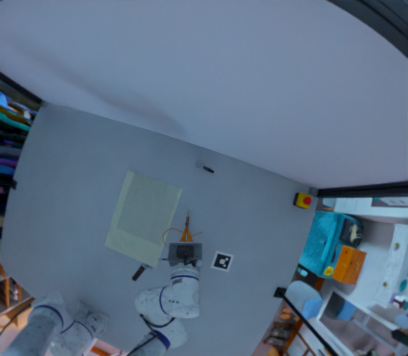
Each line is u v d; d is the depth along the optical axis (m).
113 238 0.758
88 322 0.612
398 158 0.254
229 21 0.172
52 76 0.459
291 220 0.774
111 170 0.798
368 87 0.166
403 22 0.057
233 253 0.755
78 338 0.493
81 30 0.230
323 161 0.461
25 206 0.768
